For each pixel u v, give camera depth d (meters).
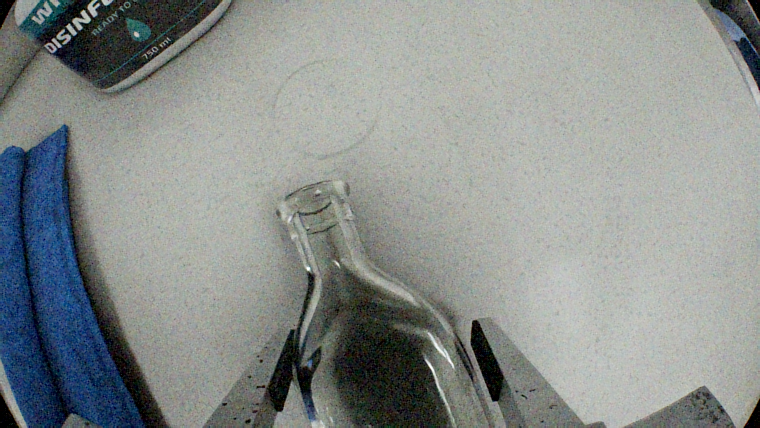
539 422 0.067
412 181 0.146
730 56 0.156
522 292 0.137
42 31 0.080
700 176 0.142
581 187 0.143
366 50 0.157
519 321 0.135
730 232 0.135
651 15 0.160
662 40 0.157
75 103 0.163
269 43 0.160
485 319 0.117
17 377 0.081
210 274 0.142
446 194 0.145
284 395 0.096
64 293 0.123
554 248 0.139
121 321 0.139
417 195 0.145
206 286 0.141
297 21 0.162
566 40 0.156
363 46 0.157
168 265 0.143
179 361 0.136
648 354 0.129
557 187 0.144
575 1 0.161
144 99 0.159
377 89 0.153
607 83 0.151
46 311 0.118
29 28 0.070
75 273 0.130
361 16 0.161
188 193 0.149
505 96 0.151
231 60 0.159
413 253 0.141
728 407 0.113
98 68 0.128
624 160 0.145
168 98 0.158
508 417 0.081
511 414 0.079
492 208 0.143
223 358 0.136
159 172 0.151
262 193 0.147
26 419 0.071
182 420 0.131
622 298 0.134
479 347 0.108
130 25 0.119
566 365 0.131
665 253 0.136
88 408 0.110
